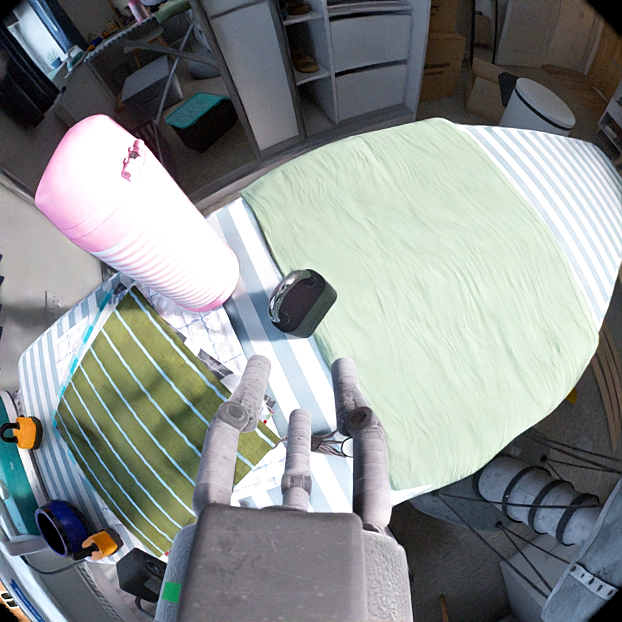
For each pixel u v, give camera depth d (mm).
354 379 147
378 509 80
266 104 1009
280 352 251
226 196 1367
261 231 282
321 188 277
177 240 168
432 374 225
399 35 838
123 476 231
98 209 110
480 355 222
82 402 257
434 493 755
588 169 251
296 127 1197
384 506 81
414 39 846
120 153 106
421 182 270
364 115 1309
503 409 201
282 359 249
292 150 1293
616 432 760
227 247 253
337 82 1048
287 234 275
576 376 199
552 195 250
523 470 553
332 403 234
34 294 692
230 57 734
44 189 88
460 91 1407
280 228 278
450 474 201
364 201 271
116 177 109
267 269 271
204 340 259
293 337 252
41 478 267
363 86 1111
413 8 675
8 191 600
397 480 205
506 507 525
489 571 742
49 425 264
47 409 272
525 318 223
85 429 249
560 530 286
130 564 86
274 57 802
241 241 283
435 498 767
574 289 218
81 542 186
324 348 245
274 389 244
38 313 689
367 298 249
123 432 243
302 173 282
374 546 60
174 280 193
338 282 256
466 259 245
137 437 240
